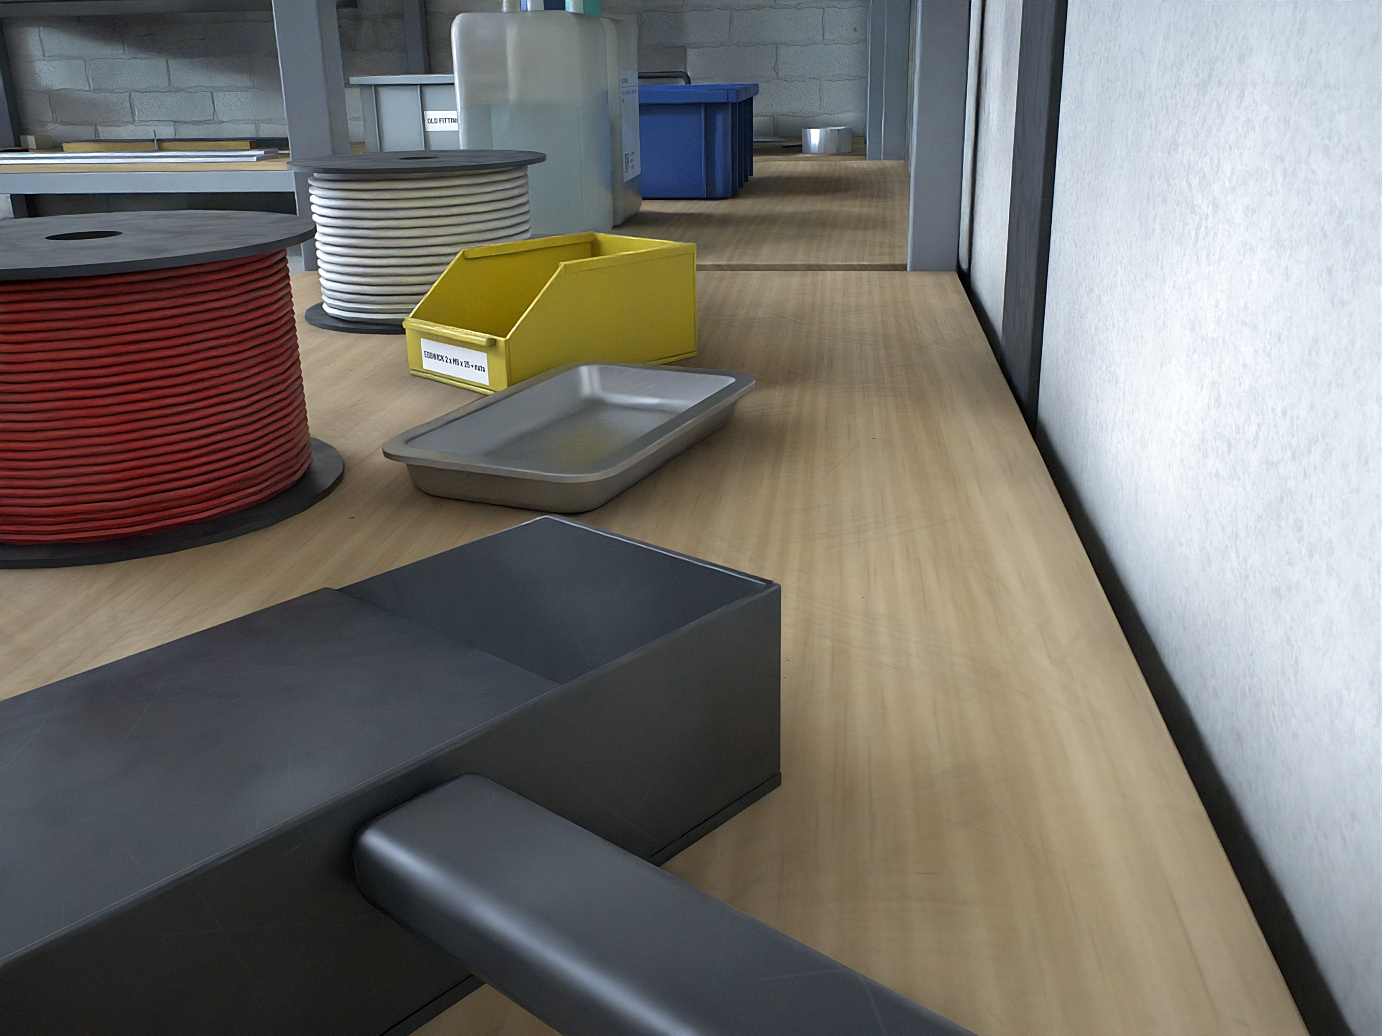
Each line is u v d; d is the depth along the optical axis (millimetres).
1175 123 443
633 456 562
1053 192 707
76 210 3569
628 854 228
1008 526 540
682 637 304
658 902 213
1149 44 485
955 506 566
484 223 961
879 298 1055
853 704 394
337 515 570
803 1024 186
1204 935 288
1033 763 360
